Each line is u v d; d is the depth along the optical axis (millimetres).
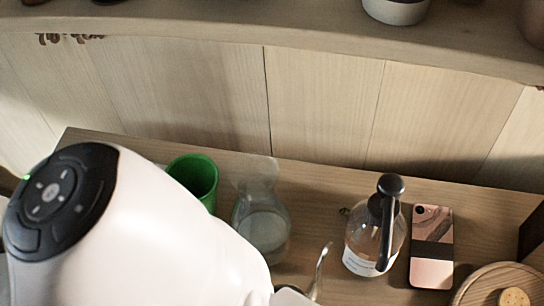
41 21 458
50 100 894
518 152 702
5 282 216
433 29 395
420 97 658
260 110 772
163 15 430
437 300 593
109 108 869
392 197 465
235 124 821
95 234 165
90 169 183
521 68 369
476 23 400
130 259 180
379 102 689
